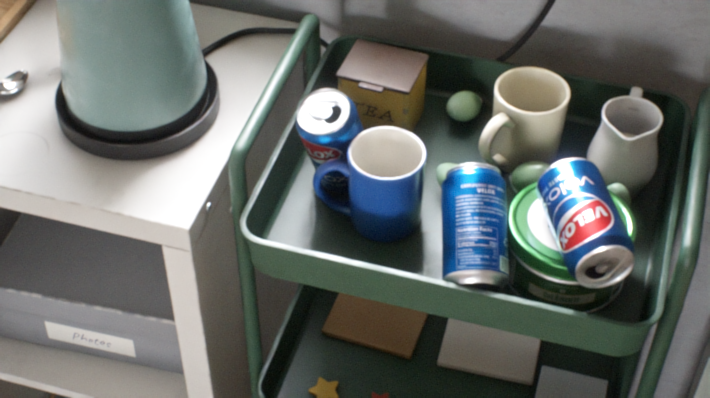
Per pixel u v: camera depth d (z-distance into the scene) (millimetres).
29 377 1475
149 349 1457
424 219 1216
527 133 1211
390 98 1254
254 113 1155
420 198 1172
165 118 1210
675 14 1265
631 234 1106
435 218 1217
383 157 1202
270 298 1526
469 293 1076
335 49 1342
